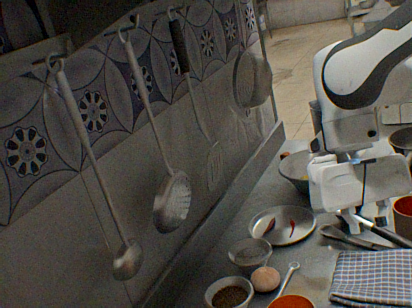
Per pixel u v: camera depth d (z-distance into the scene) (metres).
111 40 0.788
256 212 1.142
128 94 0.826
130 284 0.819
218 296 0.847
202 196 1.060
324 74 0.655
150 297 0.825
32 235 0.632
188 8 1.022
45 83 0.658
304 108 4.216
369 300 0.692
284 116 4.149
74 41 0.659
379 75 0.604
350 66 0.619
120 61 0.808
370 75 0.608
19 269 0.612
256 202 1.187
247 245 0.966
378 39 0.598
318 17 8.120
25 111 0.626
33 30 0.641
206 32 1.095
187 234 0.997
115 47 0.797
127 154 0.820
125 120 0.817
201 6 1.076
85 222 0.723
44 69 0.657
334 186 0.721
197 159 1.043
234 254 0.951
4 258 0.592
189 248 0.950
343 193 0.726
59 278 0.673
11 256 0.601
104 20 0.619
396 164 0.782
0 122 0.591
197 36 1.056
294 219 1.067
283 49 6.761
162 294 0.859
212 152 0.935
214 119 1.122
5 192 0.595
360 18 7.187
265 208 1.149
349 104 0.644
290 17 8.337
